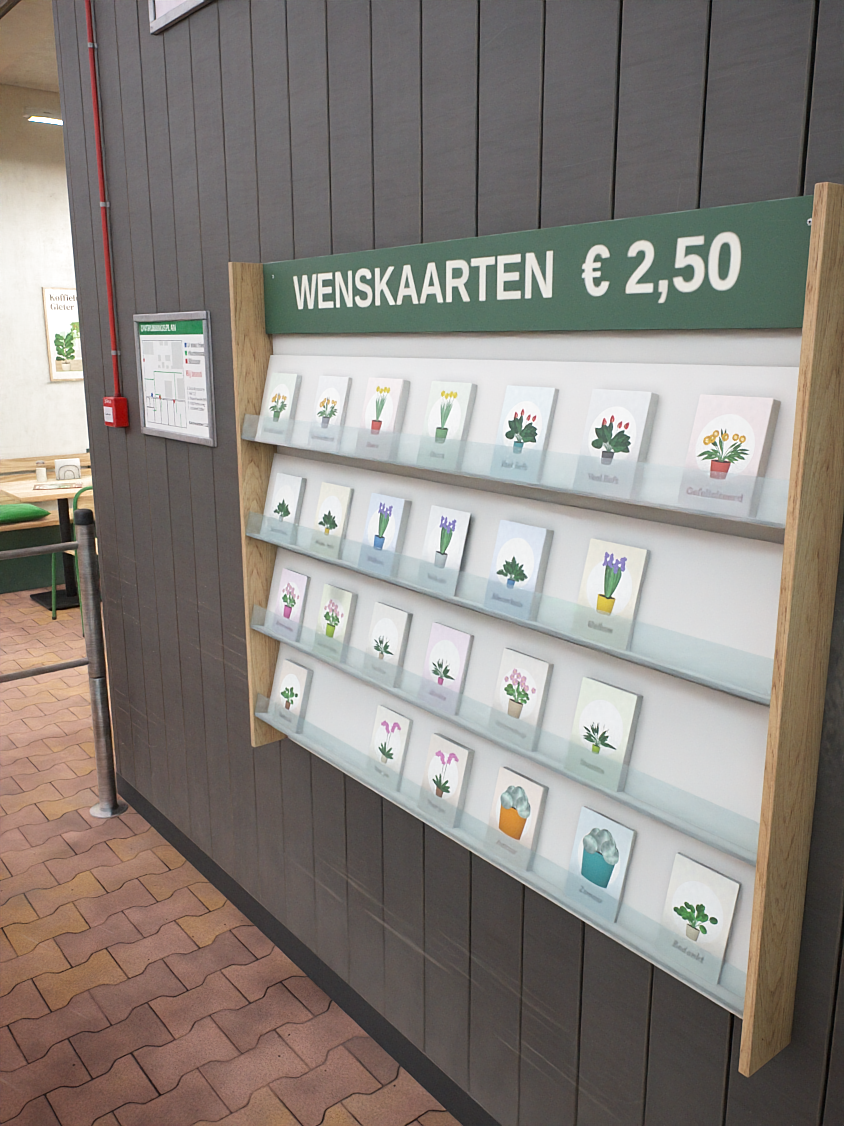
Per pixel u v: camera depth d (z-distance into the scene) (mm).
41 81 5965
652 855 1426
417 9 1611
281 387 2043
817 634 1162
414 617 1819
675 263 1251
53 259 6396
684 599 1302
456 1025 1966
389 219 1752
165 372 2602
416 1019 2085
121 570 3106
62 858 3034
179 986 2433
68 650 5060
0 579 6162
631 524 1382
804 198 1102
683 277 1244
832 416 1092
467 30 1526
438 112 1607
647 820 1439
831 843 1230
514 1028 1815
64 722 4110
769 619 1203
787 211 1120
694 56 1219
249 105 2075
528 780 1611
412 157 1676
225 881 2802
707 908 1337
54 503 6688
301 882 2422
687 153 1248
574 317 1400
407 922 2056
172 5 2267
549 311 1436
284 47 1937
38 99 6164
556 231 1403
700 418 1226
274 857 2524
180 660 2838
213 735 2721
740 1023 1389
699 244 1218
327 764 2229
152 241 2563
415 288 1676
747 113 1173
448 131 1595
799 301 1125
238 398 2092
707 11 1197
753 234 1158
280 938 2564
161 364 2615
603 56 1328
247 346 2083
